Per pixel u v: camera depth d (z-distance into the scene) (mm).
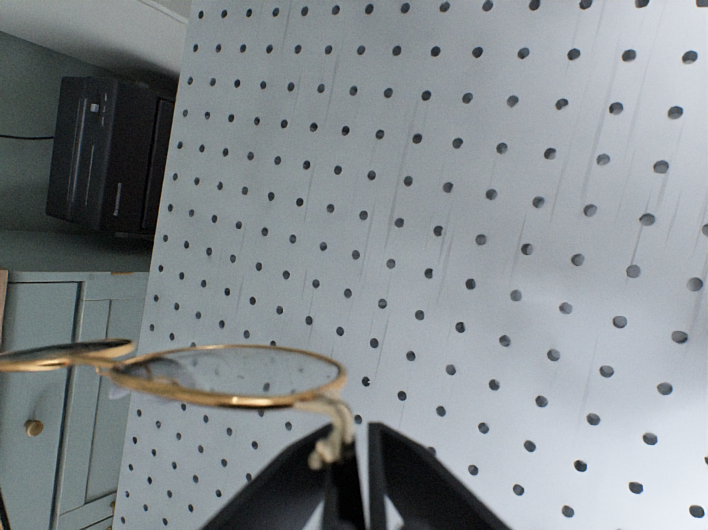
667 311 234
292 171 343
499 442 273
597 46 248
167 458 409
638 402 240
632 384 241
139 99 1116
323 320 331
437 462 95
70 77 1150
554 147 258
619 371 244
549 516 260
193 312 393
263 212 356
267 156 354
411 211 299
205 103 385
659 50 235
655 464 236
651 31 236
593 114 249
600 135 248
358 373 318
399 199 303
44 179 1301
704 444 226
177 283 402
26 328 852
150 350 419
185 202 397
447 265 288
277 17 349
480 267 278
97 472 1042
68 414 959
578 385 253
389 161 306
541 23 261
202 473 389
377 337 311
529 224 265
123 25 909
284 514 100
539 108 262
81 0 811
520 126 267
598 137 248
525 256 266
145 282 1034
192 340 393
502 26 271
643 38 238
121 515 440
